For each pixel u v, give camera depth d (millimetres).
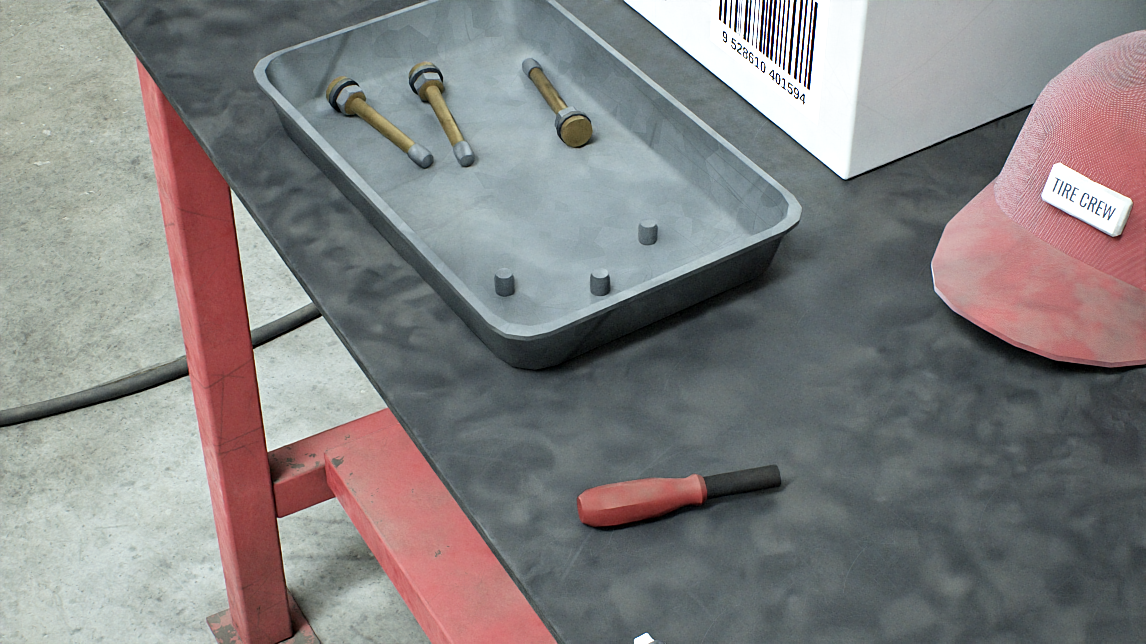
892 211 1137
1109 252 1049
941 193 1150
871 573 928
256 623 1760
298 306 2155
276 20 1290
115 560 1875
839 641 898
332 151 1113
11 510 1924
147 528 1906
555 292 1076
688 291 1055
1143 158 1027
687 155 1145
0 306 2154
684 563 933
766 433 999
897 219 1131
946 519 955
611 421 1006
